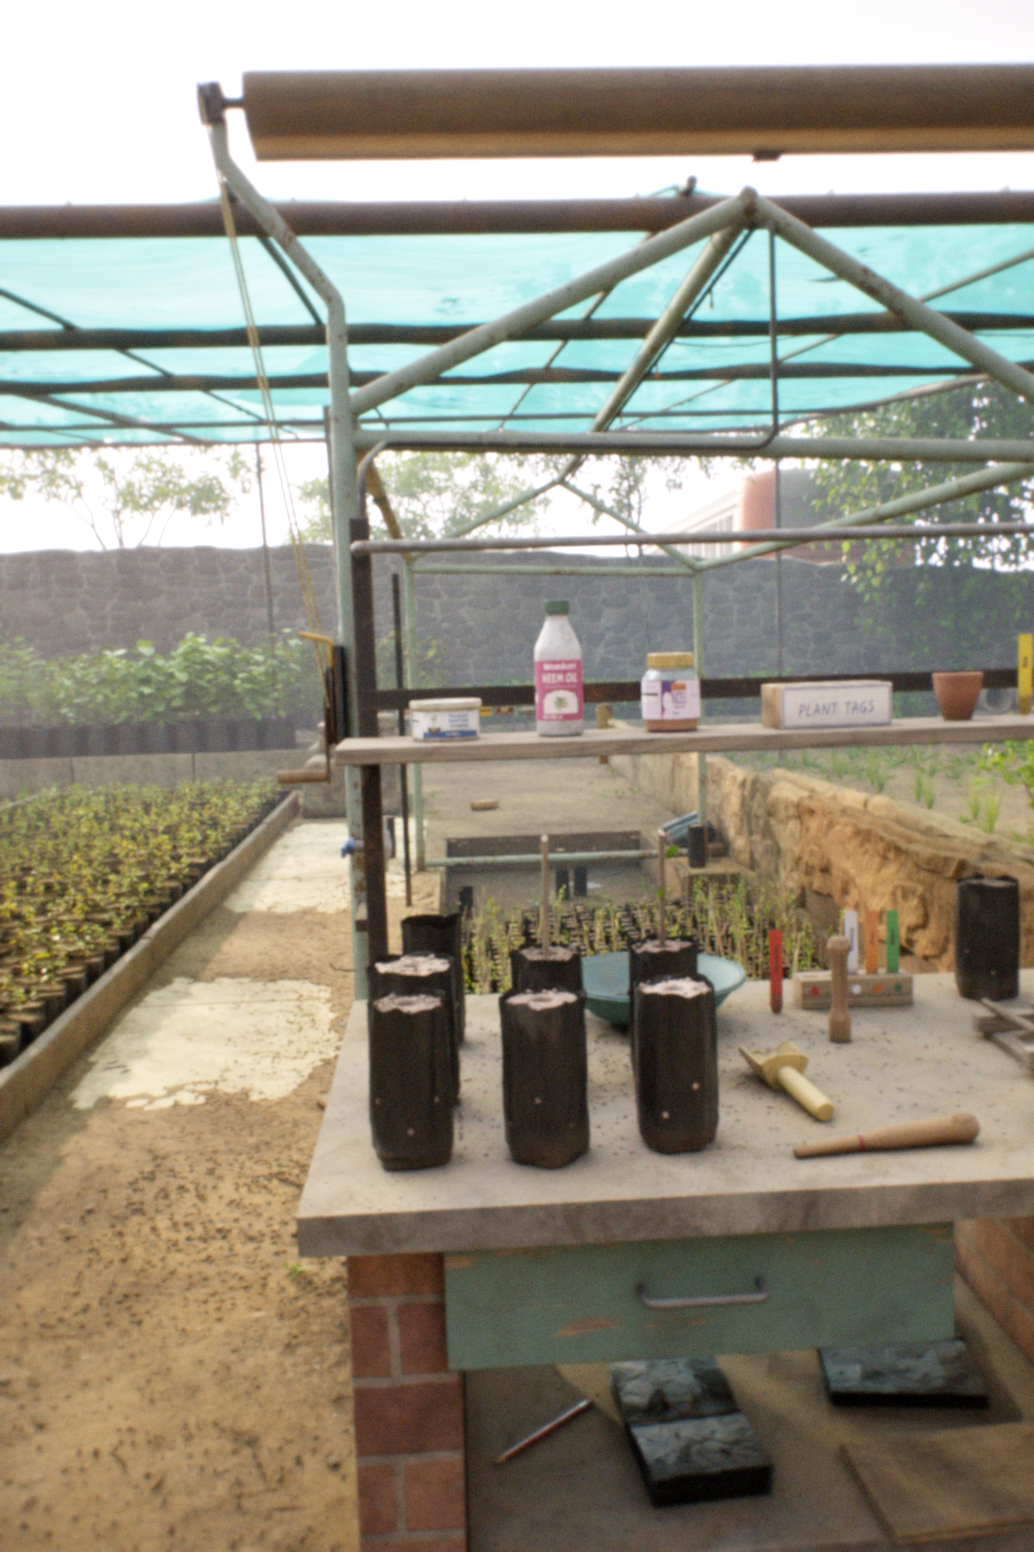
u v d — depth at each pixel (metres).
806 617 16.375
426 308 4.644
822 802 6.063
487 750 1.753
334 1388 2.372
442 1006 1.337
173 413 9.120
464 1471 1.452
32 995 4.476
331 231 3.048
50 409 8.741
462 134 2.529
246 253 3.748
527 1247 1.305
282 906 6.865
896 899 4.903
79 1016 4.430
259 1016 4.805
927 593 16.437
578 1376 1.742
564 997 1.357
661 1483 1.470
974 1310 1.878
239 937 6.136
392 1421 1.338
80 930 5.423
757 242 3.527
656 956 1.530
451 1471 1.346
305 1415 2.308
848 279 2.845
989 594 16.494
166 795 10.376
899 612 16.435
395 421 10.314
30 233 3.013
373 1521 1.347
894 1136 1.343
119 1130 3.689
